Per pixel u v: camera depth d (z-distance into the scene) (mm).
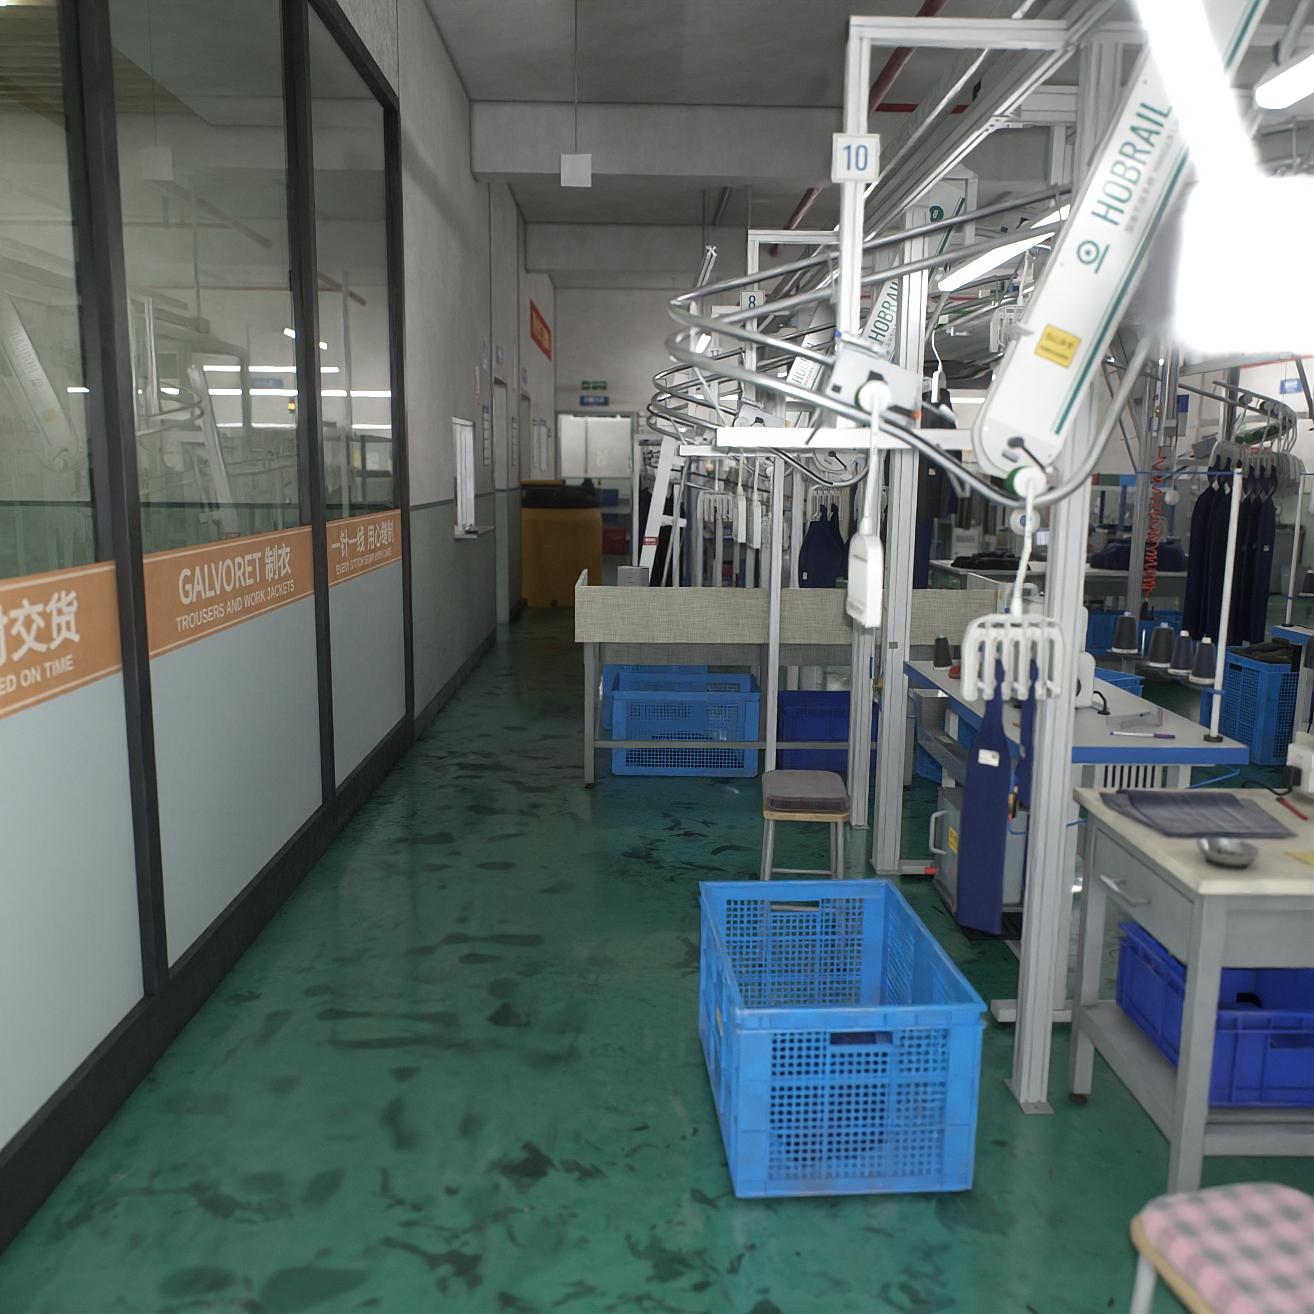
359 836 4332
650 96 7427
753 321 4212
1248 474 6648
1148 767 2867
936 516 6057
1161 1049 2290
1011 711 3093
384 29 5018
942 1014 2172
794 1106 2182
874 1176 2216
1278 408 6566
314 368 3954
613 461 21306
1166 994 2277
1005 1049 2795
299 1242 2074
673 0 5893
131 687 2559
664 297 15442
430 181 6142
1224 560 6725
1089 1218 2166
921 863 3962
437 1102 2534
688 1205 2190
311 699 4055
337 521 4388
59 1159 2232
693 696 5166
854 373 2109
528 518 11293
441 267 6511
